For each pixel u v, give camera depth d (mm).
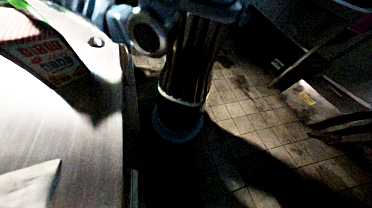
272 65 1780
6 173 271
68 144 304
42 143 300
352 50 1539
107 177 281
